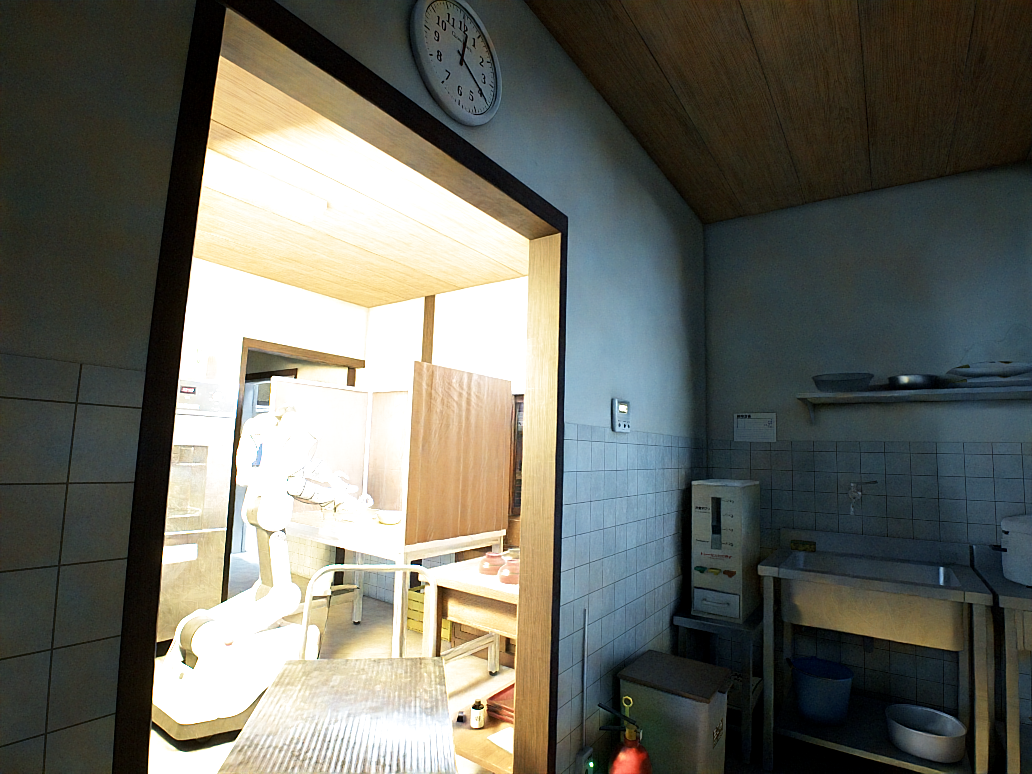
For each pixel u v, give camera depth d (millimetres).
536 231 1655
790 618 2090
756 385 2778
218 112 1954
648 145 2270
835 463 2520
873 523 2401
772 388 2730
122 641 667
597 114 1923
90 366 653
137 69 707
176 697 2105
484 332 3929
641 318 2184
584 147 1824
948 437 2274
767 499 2681
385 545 2481
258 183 2416
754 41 1656
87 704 630
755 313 2821
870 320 2502
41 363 612
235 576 4791
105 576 655
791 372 2685
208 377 3603
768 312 2782
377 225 2960
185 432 3003
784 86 1857
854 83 1817
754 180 2516
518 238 3086
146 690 685
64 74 638
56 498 618
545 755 1483
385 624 3679
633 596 2001
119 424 677
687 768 1591
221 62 1684
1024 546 1784
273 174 2413
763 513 2684
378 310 4684
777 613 2592
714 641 2696
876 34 1589
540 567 1564
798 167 2384
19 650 580
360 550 2603
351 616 3820
